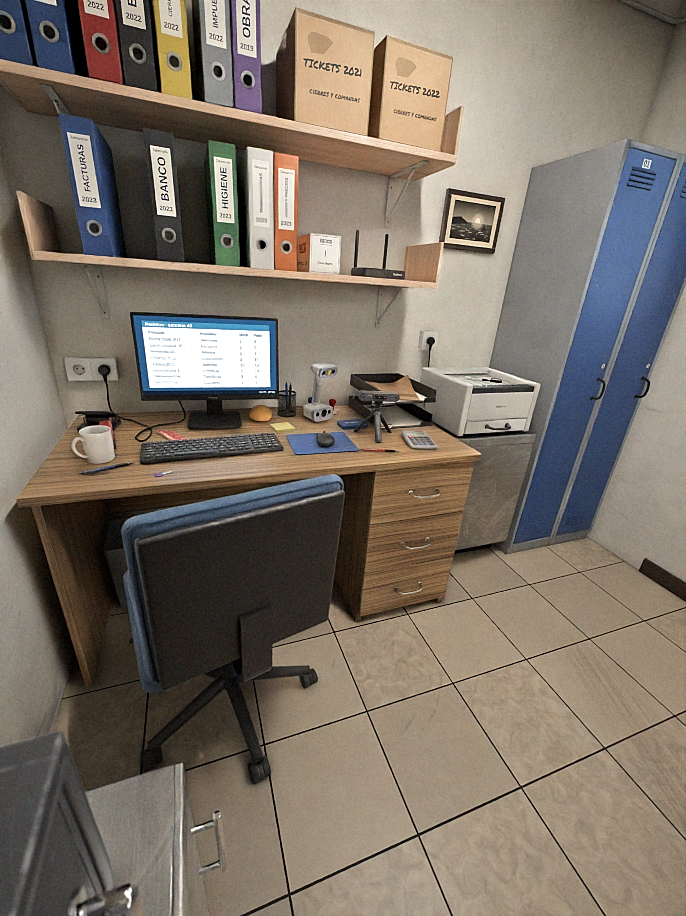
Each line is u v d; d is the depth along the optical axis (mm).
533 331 1824
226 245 1268
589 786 1133
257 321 1445
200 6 997
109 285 1412
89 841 392
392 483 1368
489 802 1081
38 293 1354
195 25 1133
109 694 1287
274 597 858
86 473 1101
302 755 1158
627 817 1070
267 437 1384
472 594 1825
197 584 728
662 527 1949
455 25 1450
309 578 892
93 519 1493
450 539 1587
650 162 1445
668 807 1098
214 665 858
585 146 1808
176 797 535
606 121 1794
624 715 1336
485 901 904
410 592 1570
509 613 1731
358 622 1630
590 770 1172
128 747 1148
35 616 1131
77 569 1264
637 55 1721
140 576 665
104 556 1601
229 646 855
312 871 932
